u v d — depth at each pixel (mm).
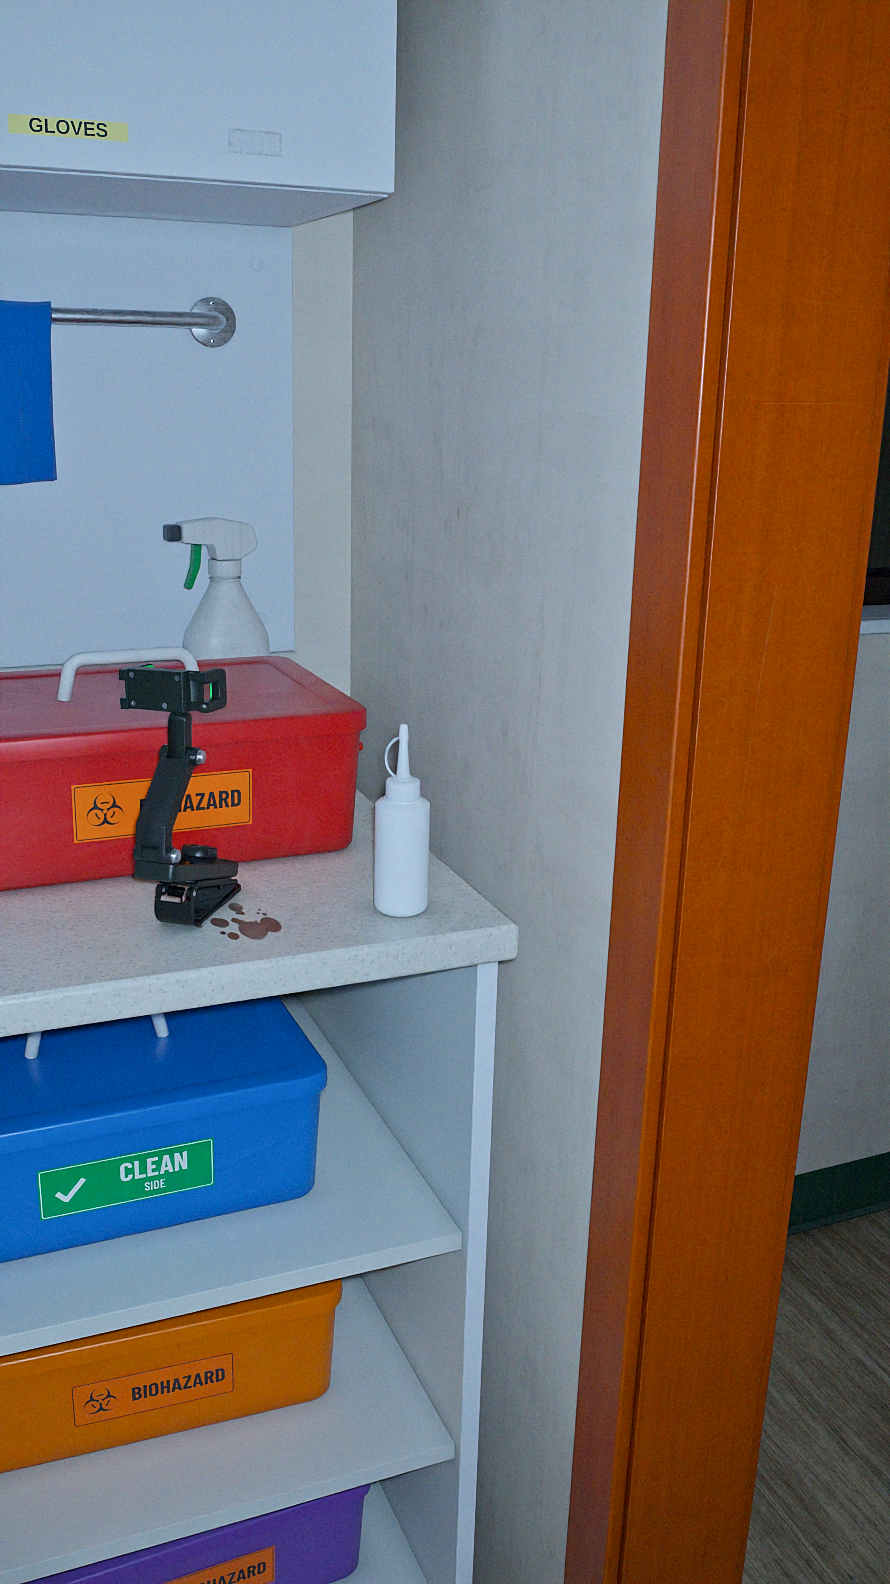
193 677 986
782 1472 1676
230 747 1123
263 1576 1317
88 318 1315
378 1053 1353
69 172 1061
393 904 1051
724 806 949
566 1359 1215
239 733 1117
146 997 944
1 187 1144
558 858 1137
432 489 1315
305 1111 1190
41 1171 1102
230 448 1462
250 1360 1251
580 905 1107
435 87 1219
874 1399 1802
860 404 897
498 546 1188
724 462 869
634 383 954
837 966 2045
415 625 1391
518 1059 1252
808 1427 1751
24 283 1336
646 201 917
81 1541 1130
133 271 1372
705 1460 1144
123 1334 1193
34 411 1318
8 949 981
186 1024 1269
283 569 1524
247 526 1407
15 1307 1068
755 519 891
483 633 1235
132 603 1469
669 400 886
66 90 1026
